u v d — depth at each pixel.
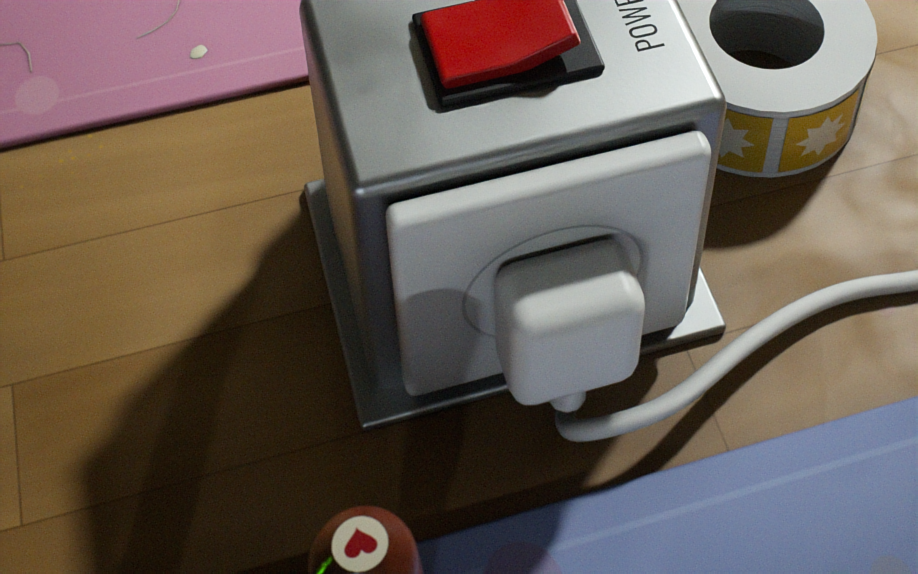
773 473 0.409
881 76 0.513
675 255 0.401
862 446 0.415
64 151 0.485
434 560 0.391
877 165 0.487
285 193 0.475
